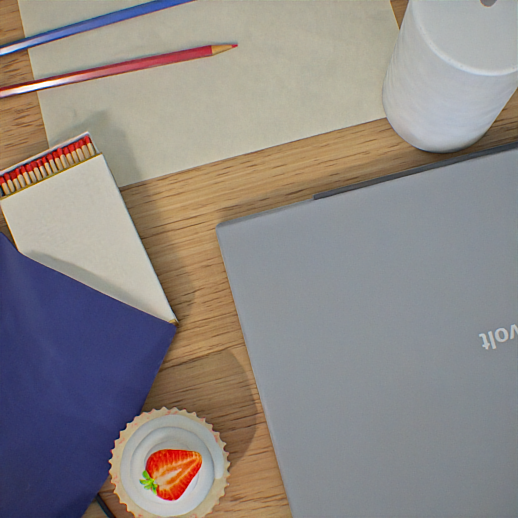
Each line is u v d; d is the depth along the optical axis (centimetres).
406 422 61.6
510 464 61.1
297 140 67.2
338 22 68.6
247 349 62.6
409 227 63.6
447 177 64.2
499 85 54.4
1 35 68.6
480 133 64.5
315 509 60.7
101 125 67.4
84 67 68.1
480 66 52.4
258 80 67.9
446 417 61.6
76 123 67.4
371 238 63.5
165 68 68.0
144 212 66.4
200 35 68.4
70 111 67.6
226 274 65.7
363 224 63.7
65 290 62.3
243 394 64.4
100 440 63.3
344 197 64.0
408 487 60.9
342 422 61.6
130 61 67.6
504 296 62.9
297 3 68.8
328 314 62.7
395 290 63.0
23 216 63.8
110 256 63.3
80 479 63.1
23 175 65.1
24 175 64.7
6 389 64.1
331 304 62.8
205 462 58.4
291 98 67.6
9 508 63.1
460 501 60.7
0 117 67.6
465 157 64.7
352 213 63.8
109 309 62.2
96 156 64.4
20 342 64.3
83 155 65.3
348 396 61.9
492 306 62.8
